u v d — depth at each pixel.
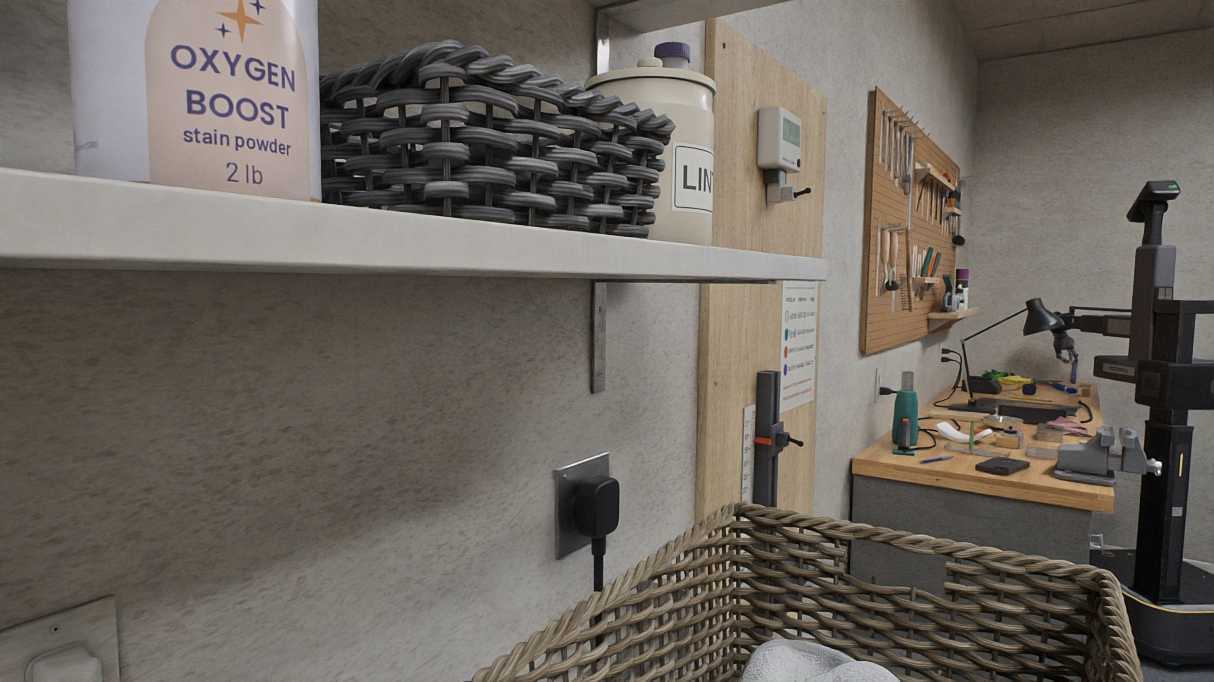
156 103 0.295
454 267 0.347
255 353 0.545
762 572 0.846
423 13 0.663
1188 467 2.506
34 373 0.430
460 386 0.729
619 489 0.920
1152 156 3.408
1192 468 3.396
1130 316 2.911
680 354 1.130
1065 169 3.608
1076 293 3.614
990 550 0.724
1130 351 2.685
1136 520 3.531
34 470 0.433
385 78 0.409
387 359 0.650
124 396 0.472
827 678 0.547
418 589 0.697
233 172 0.308
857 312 2.015
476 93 0.390
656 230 0.620
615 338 0.969
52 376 0.438
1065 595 0.693
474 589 0.763
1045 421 2.488
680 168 0.620
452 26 0.694
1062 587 0.686
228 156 0.307
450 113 0.384
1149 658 2.641
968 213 3.802
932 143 2.711
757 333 1.343
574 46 0.857
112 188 0.223
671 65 0.824
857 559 2.024
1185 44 3.314
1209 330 3.329
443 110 0.384
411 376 0.675
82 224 0.217
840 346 1.890
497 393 0.777
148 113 0.294
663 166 0.553
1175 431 2.493
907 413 2.138
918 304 2.653
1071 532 1.727
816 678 0.551
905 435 2.065
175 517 0.503
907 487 1.936
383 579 0.660
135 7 0.291
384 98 0.408
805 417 1.612
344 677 0.630
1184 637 2.520
